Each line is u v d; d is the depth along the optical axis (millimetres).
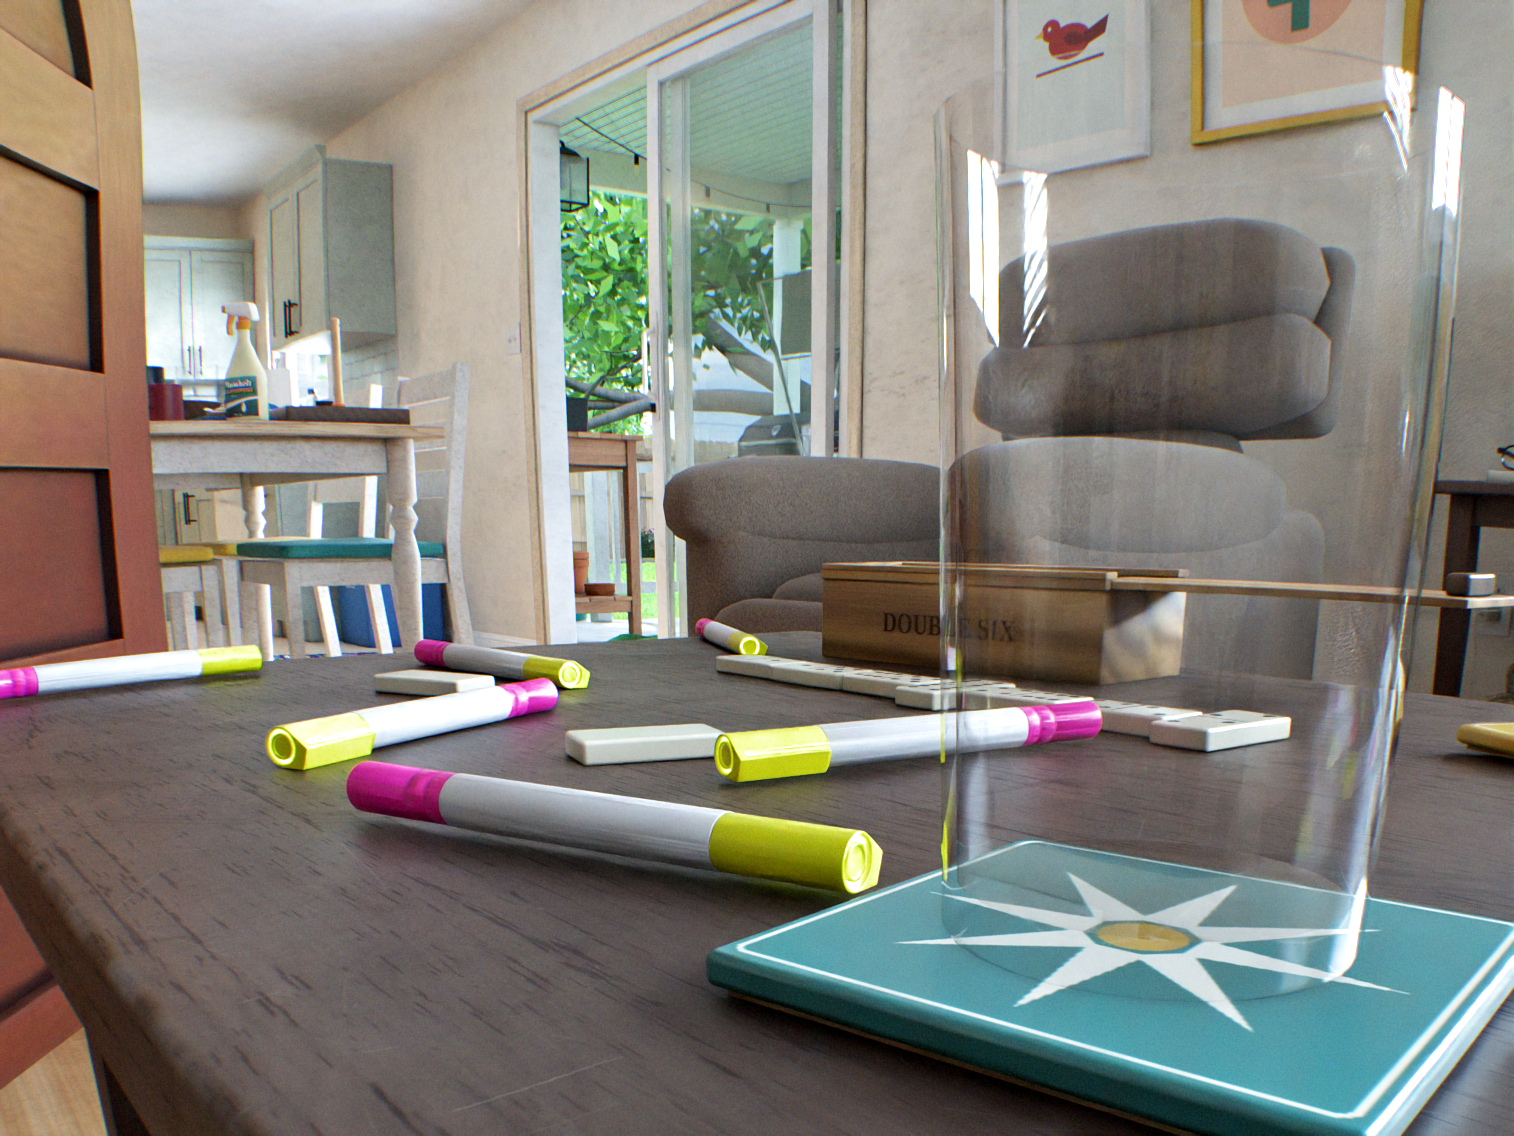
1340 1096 147
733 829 255
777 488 2003
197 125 5542
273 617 5811
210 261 6963
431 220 5265
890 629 687
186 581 2898
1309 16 2269
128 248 1366
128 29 1323
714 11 3620
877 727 383
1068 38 2707
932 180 3115
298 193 5575
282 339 5950
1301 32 2290
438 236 5235
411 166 5346
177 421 2646
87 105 1251
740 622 1848
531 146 4556
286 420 2848
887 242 3272
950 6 2956
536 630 5090
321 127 5767
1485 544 2253
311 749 380
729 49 3632
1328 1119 141
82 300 1309
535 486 4913
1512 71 2027
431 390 3314
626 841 269
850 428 3486
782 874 251
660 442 4237
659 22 3846
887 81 3165
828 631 723
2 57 1122
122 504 1406
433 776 300
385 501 5829
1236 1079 151
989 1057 167
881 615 690
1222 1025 168
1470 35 2067
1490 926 210
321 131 5833
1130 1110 155
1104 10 2618
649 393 4183
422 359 5529
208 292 7008
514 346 4864
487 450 5188
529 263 4695
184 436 2728
